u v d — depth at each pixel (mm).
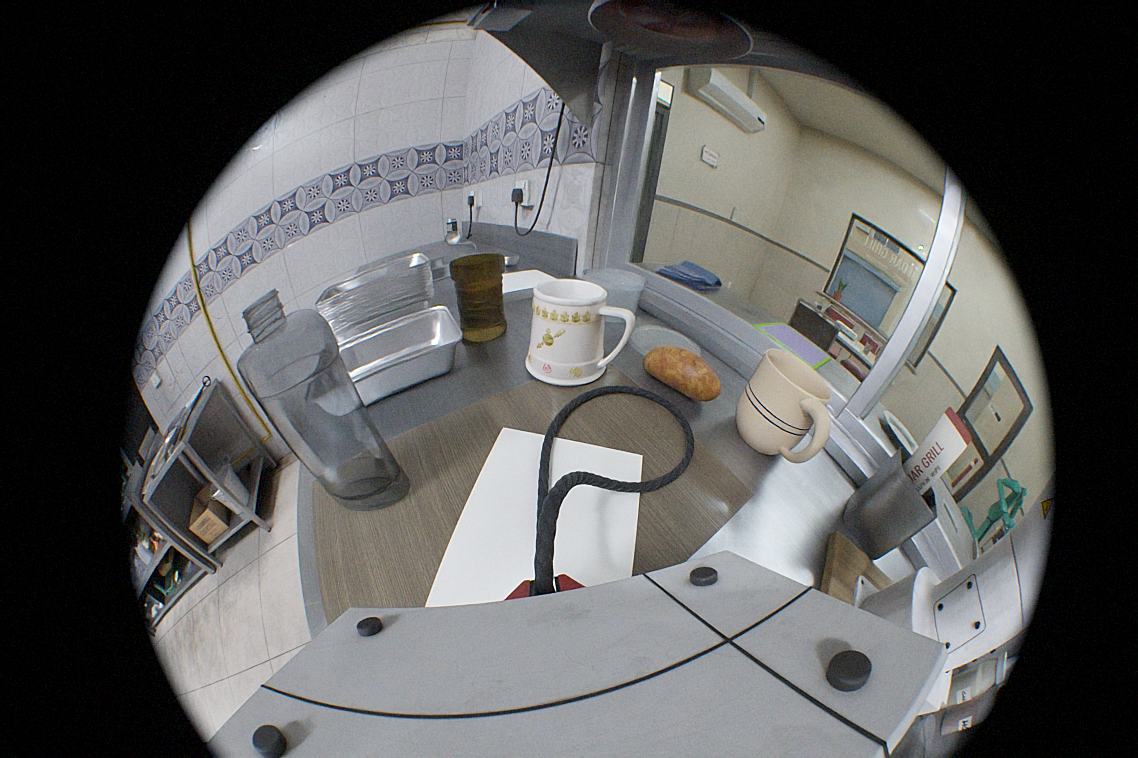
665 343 420
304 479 204
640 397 318
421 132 504
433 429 258
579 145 359
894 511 174
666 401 306
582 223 504
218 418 622
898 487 165
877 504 192
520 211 658
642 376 350
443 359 292
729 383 372
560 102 284
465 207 976
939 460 135
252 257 358
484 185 739
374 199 668
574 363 296
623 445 269
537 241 641
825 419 190
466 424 266
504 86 303
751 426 269
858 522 219
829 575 189
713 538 221
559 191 493
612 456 258
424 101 341
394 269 376
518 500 221
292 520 963
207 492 568
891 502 176
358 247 807
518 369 334
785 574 203
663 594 51
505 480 230
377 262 879
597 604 51
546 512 126
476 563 186
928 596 89
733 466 273
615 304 505
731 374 391
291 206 356
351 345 287
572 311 250
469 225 979
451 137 616
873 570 188
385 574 169
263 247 381
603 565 196
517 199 563
